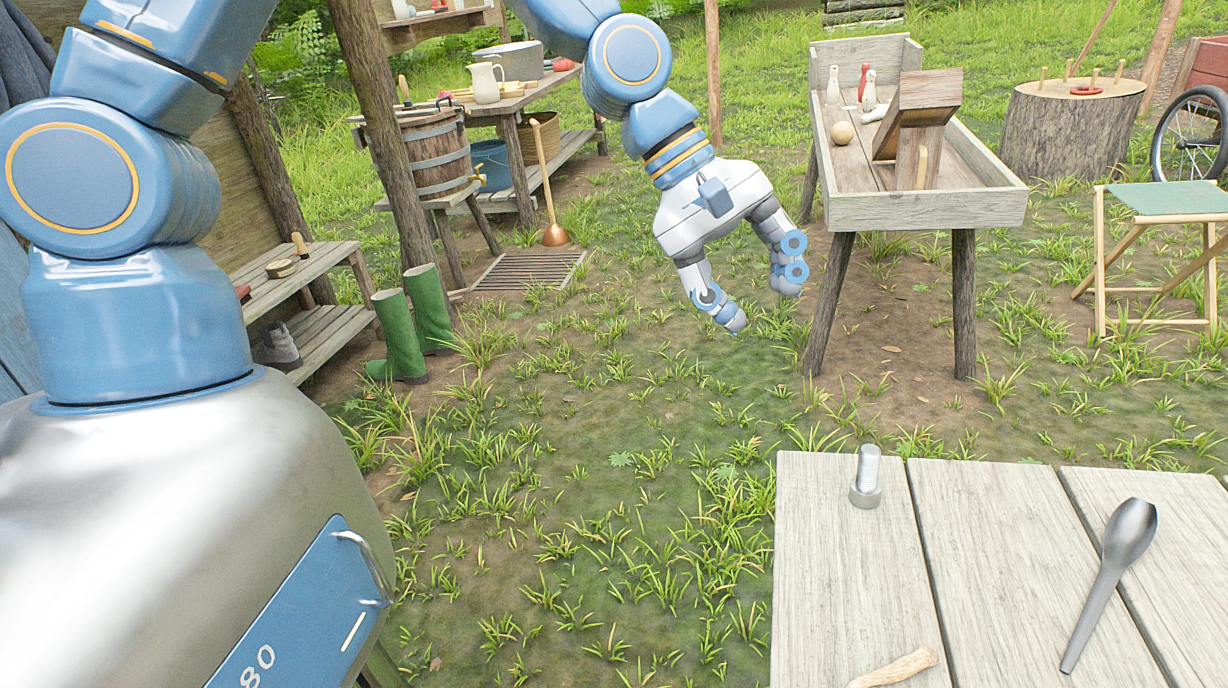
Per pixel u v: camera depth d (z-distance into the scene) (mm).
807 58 8175
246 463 449
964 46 7383
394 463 1928
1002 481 616
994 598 510
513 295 2881
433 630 1398
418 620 1425
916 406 1866
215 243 2301
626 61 484
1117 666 454
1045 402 1811
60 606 342
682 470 1752
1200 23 6584
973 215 1485
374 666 638
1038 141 3206
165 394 465
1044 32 7346
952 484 621
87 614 345
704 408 1981
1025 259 2591
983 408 1821
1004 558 541
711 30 4369
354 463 562
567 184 4358
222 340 496
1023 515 578
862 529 586
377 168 2767
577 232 3401
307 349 2339
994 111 4556
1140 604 492
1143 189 2004
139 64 437
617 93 489
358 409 2213
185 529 399
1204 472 1525
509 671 1292
